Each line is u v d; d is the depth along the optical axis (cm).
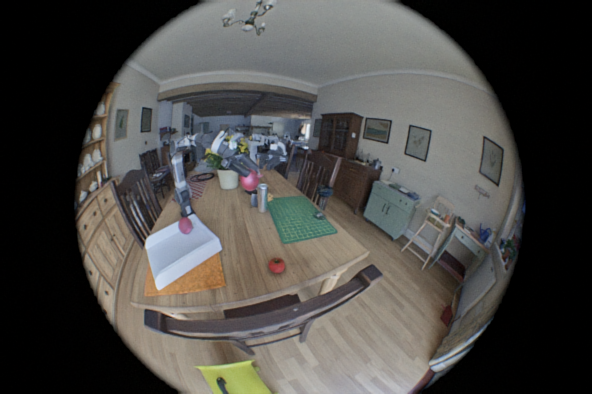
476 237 64.7
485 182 57.6
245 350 44.4
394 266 136.9
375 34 59.8
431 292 90.5
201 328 10.1
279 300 59.2
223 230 60.5
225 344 52.6
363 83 205.4
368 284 19.7
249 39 100.4
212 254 45.5
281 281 42.4
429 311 69.4
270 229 66.9
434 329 46.5
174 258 37.0
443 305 66.9
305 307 16.8
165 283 26.6
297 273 46.2
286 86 299.6
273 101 445.5
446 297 74.5
